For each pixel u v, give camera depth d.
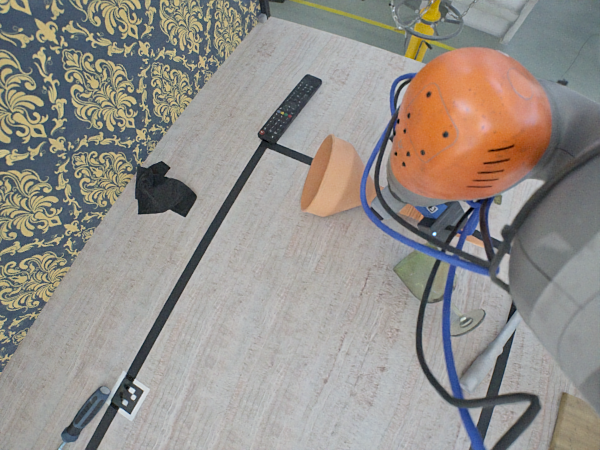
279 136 0.580
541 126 0.182
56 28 0.330
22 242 0.410
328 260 0.513
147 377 0.452
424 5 1.847
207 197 0.559
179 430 0.425
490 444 0.407
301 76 0.659
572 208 0.100
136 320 0.483
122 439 0.420
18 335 0.461
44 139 0.380
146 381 0.450
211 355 0.463
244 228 0.536
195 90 0.639
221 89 0.652
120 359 0.461
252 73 0.667
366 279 0.500
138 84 0.489
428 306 0.482
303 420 0.428
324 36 0.707
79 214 0.492
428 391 0.437
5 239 0.383
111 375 0.453
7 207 0.369
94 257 0.523
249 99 0.639
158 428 0.426
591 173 0.099
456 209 0.388
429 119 0.196
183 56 0.556
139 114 0.523
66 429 0.405
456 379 0.155
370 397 0.437
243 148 0.594
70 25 0.344
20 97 0.329
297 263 0.512
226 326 0.479
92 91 0.416
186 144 0.602
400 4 1.203
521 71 0.179
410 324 0.473
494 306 0.478
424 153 0.212
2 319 0.423
